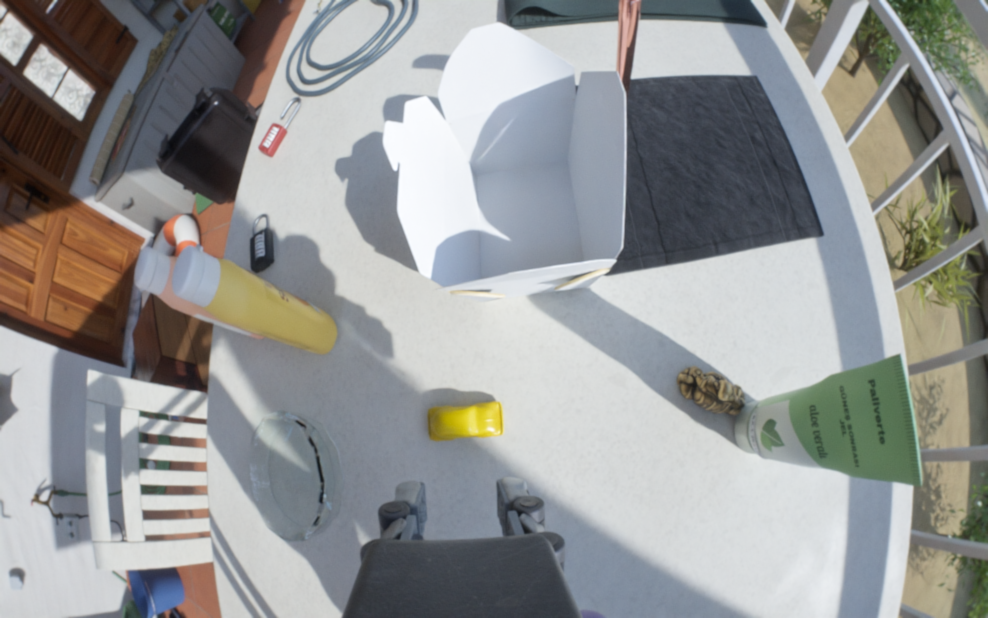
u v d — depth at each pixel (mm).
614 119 179
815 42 336
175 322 917
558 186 304
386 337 305
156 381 782
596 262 176
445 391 281
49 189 871
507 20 365
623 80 242
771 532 188
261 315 222
